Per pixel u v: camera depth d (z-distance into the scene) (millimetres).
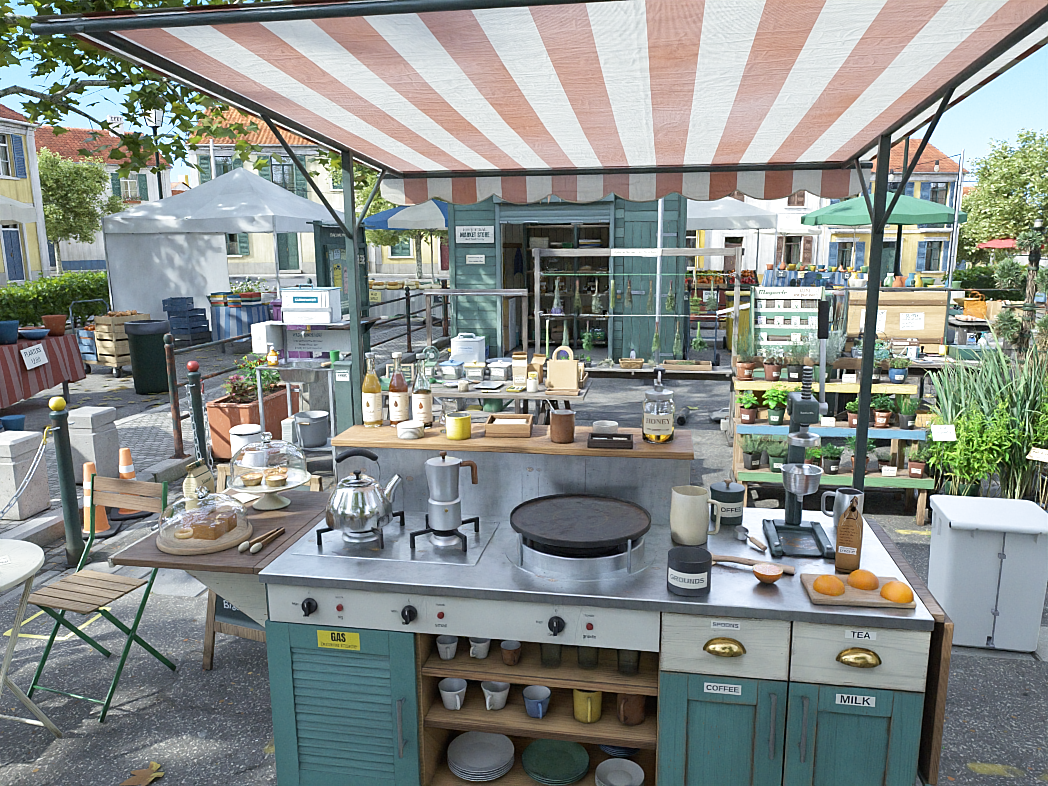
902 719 1933
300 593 2158
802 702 1969
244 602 2371
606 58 1636
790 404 2280
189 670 3409
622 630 2015
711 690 2004
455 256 11124
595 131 2309
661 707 2038
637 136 2390
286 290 6018
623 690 2074
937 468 5196
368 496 2321
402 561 2219
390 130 2366
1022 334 5170
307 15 1361
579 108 2041
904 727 1936
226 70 1769
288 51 1627
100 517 4978
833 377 7144
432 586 2071
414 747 2189
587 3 1360
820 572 2125
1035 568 3397
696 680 2007
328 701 2217
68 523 4473
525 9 1391
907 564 2172
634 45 1563
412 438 2591
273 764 2795
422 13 1413
